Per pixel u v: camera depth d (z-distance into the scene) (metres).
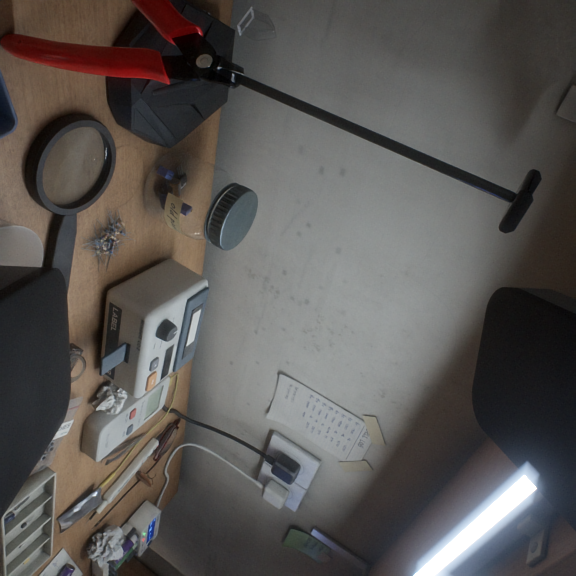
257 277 0.601
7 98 0.262
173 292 0.468
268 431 0.767
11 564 0.537
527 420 0.063
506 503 0.325
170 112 0.378
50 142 0.309
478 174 0.406
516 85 0.360
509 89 0.363
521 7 0.335
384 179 0.450
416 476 0.644
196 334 0.529
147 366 0.472
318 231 0.519
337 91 0.430
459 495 0.524
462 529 0.451
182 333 0.498
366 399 0.616
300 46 0.426
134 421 0.595
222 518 1.029
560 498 0.056
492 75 0.364
